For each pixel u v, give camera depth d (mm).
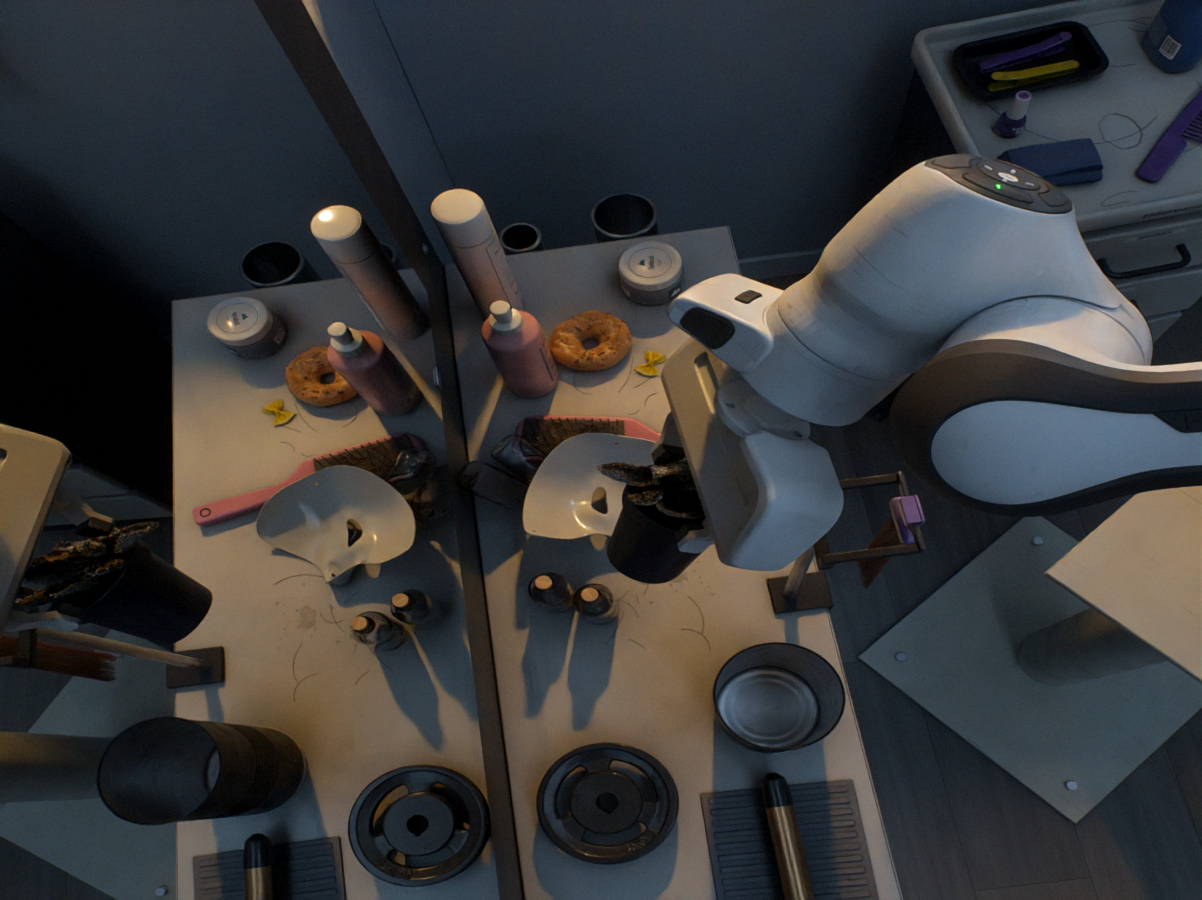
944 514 1992
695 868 1007
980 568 1933
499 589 1129
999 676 1857
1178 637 1050
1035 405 456
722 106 1644
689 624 1098
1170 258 1421
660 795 1003
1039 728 1819
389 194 1050
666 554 742
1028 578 1919
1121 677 1840
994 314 529
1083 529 1959
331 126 865
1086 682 1841
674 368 732
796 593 1081
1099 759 1792
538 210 1876
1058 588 1908
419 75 1494
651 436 1166
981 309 547
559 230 1951
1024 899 1732
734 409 646
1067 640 1601
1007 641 1879
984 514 1986
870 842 1004
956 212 506
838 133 1751
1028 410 457
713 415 678
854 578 1959
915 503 779
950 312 541
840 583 1957
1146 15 1408
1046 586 1911
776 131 1725
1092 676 1649
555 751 1060
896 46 1552
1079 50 1386
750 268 2164
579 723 1068
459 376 1232
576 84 1552
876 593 1945
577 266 1276
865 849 999
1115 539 1093
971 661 1871
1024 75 1360
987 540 1966
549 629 1108
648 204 1327
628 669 1085
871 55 1565
